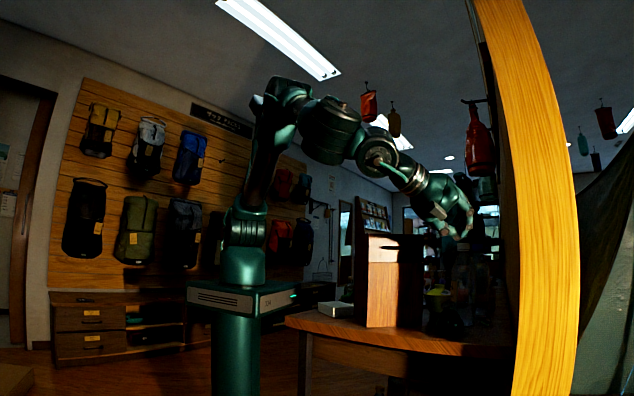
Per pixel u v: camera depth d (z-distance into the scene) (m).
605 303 0.545
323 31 1.940
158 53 2.120
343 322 0.703
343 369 2.008
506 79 0.461
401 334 0.579
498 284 1.335
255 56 2.252
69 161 1.837
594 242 0.820
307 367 0.733
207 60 2.279
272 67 2.412
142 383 1.456
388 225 6.672
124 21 1.687
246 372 0.807
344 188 5.347
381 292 0.664
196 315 2.241
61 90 1.780
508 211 0.837
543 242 0.391
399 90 2.683
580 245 1.000
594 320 0.556
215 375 0.804
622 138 2.819
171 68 2.355
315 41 2.057
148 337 1.979
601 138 2.975
